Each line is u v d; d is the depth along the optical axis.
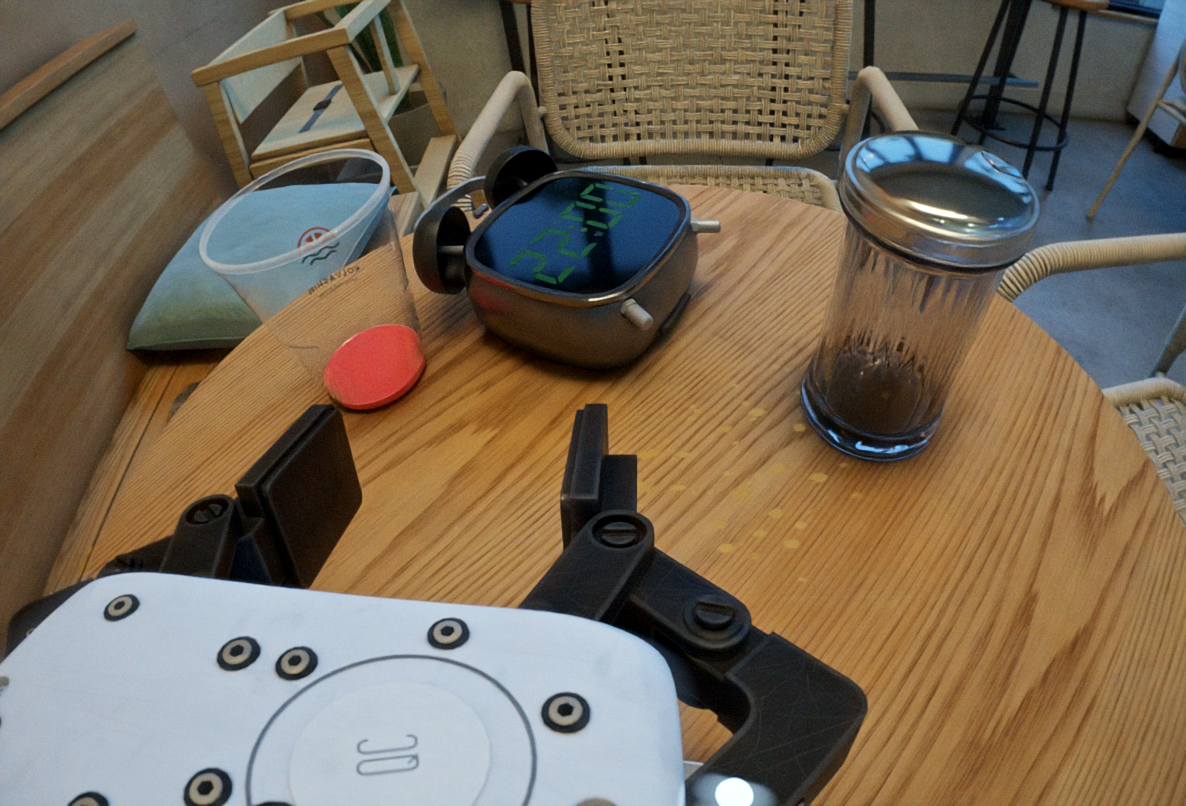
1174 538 0.216
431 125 1.775
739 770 0.067
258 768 0.050
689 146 0.968
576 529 0.109
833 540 0.249
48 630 0.067
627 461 0.131
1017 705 0.191
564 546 0.113
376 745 0.054
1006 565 0.227
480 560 0.264
